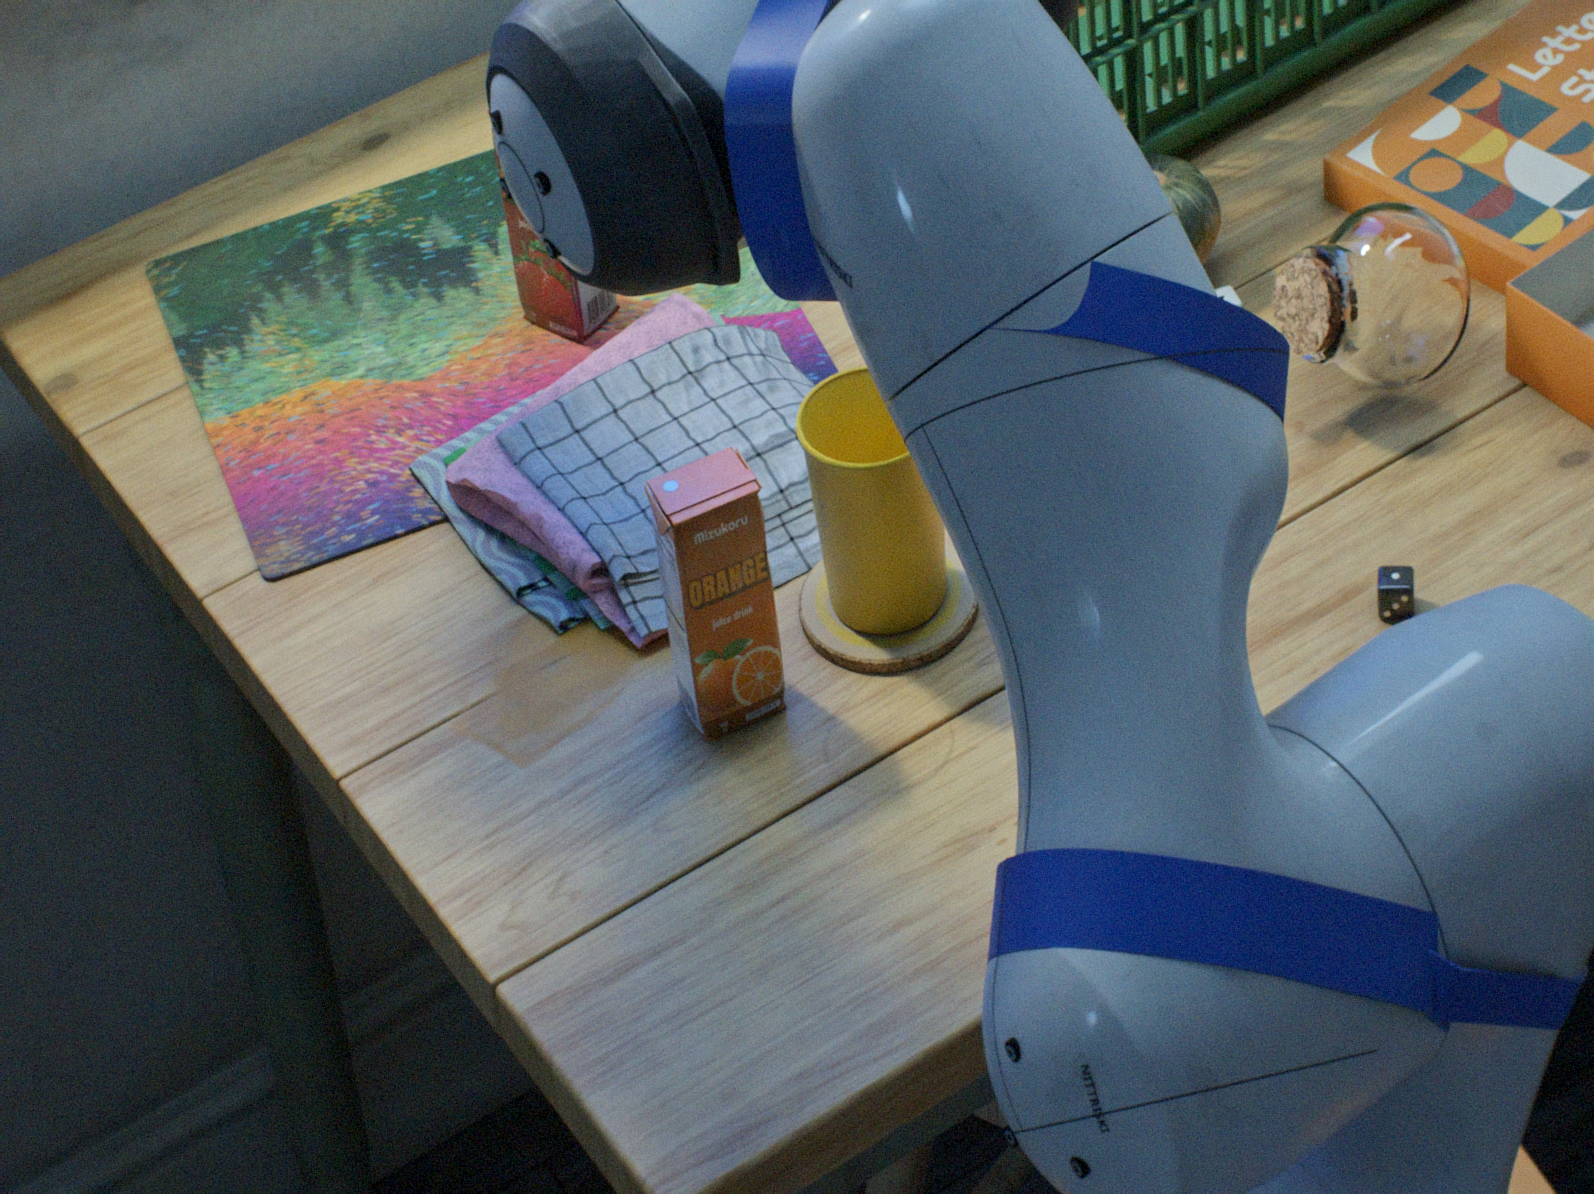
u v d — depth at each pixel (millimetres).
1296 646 1807
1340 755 1189
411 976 2583
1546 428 1906
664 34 1246
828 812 1757
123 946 2441
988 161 1181
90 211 2192
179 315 2091
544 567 1895
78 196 2184
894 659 1818
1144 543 1172
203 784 2291
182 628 2217
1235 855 1152
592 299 2028
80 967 2429
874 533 1792
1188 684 1163
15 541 2261
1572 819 1202
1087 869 1155
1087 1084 1142
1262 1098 1148
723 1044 1658
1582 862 1207
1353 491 1885
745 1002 1675
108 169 2187
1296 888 1155
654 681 1835
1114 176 1195
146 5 2155
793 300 1265
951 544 1887
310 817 2484
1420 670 1213
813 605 1853
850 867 1729
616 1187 1640
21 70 2128
